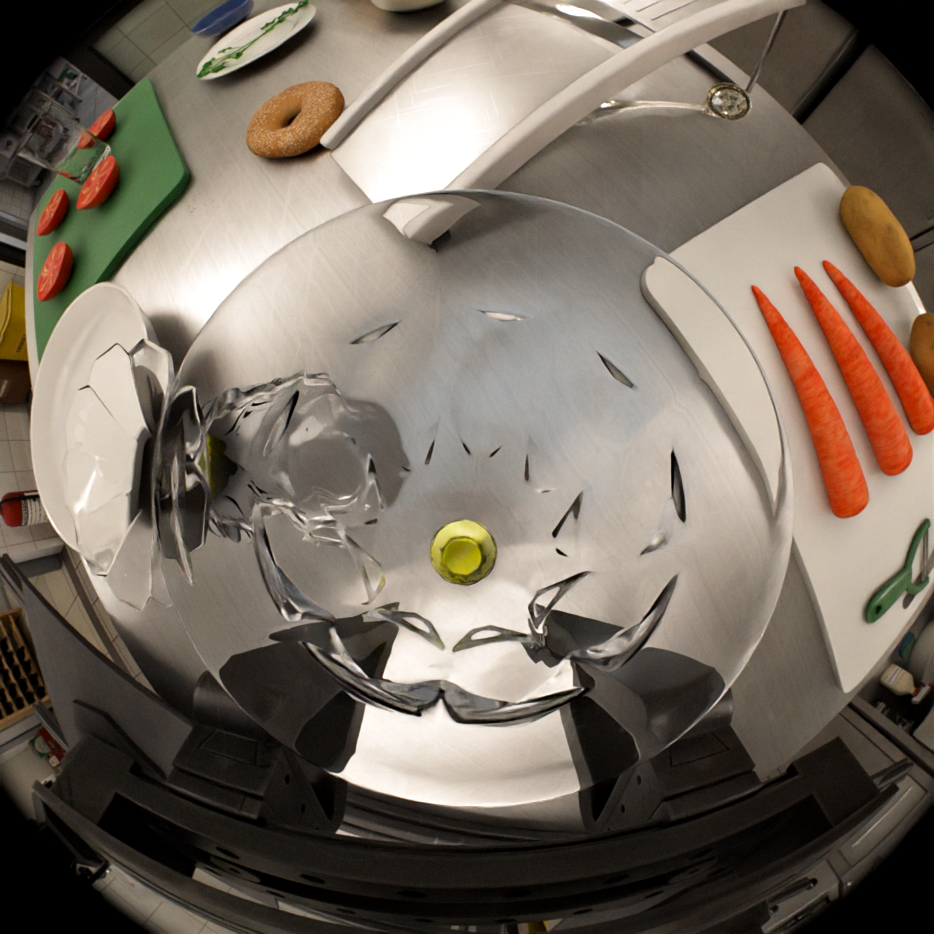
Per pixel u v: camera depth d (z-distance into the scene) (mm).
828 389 216
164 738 238
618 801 62
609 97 168
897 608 209
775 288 218
